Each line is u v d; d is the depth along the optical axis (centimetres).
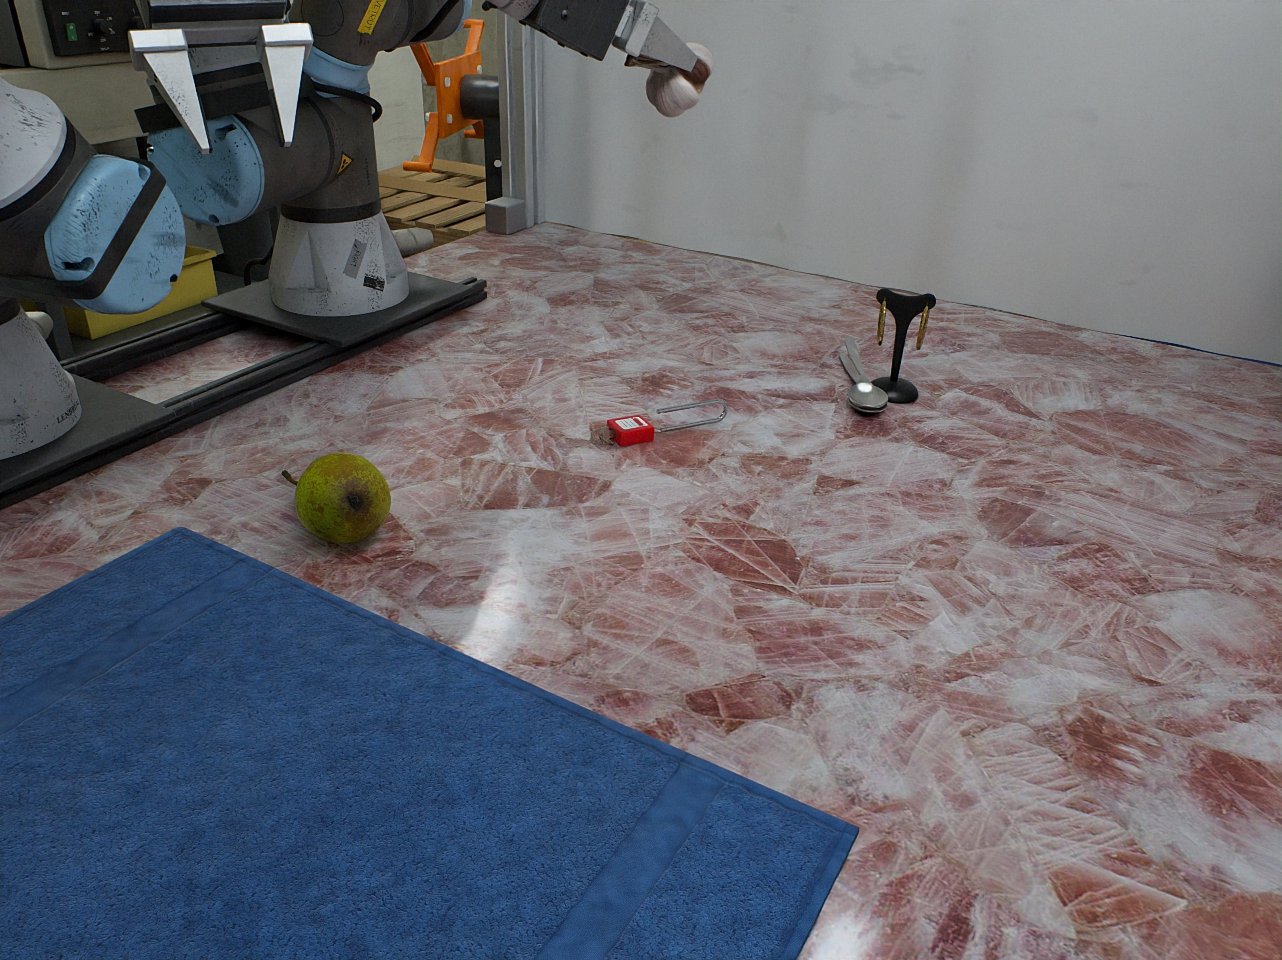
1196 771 48.3
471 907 39.9
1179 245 95.4
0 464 65.1
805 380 88.2
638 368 89.3
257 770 45.8
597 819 44.0
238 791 44.7
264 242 309.9
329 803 44.3
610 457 74.4
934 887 41.9
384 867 41.4
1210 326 96.9
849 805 45.7
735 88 111.1
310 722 48.6
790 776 47.1
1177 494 72.4
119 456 71.4
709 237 120.5
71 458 66.7
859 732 49.8
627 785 45.8
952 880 42.3
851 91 104.7
